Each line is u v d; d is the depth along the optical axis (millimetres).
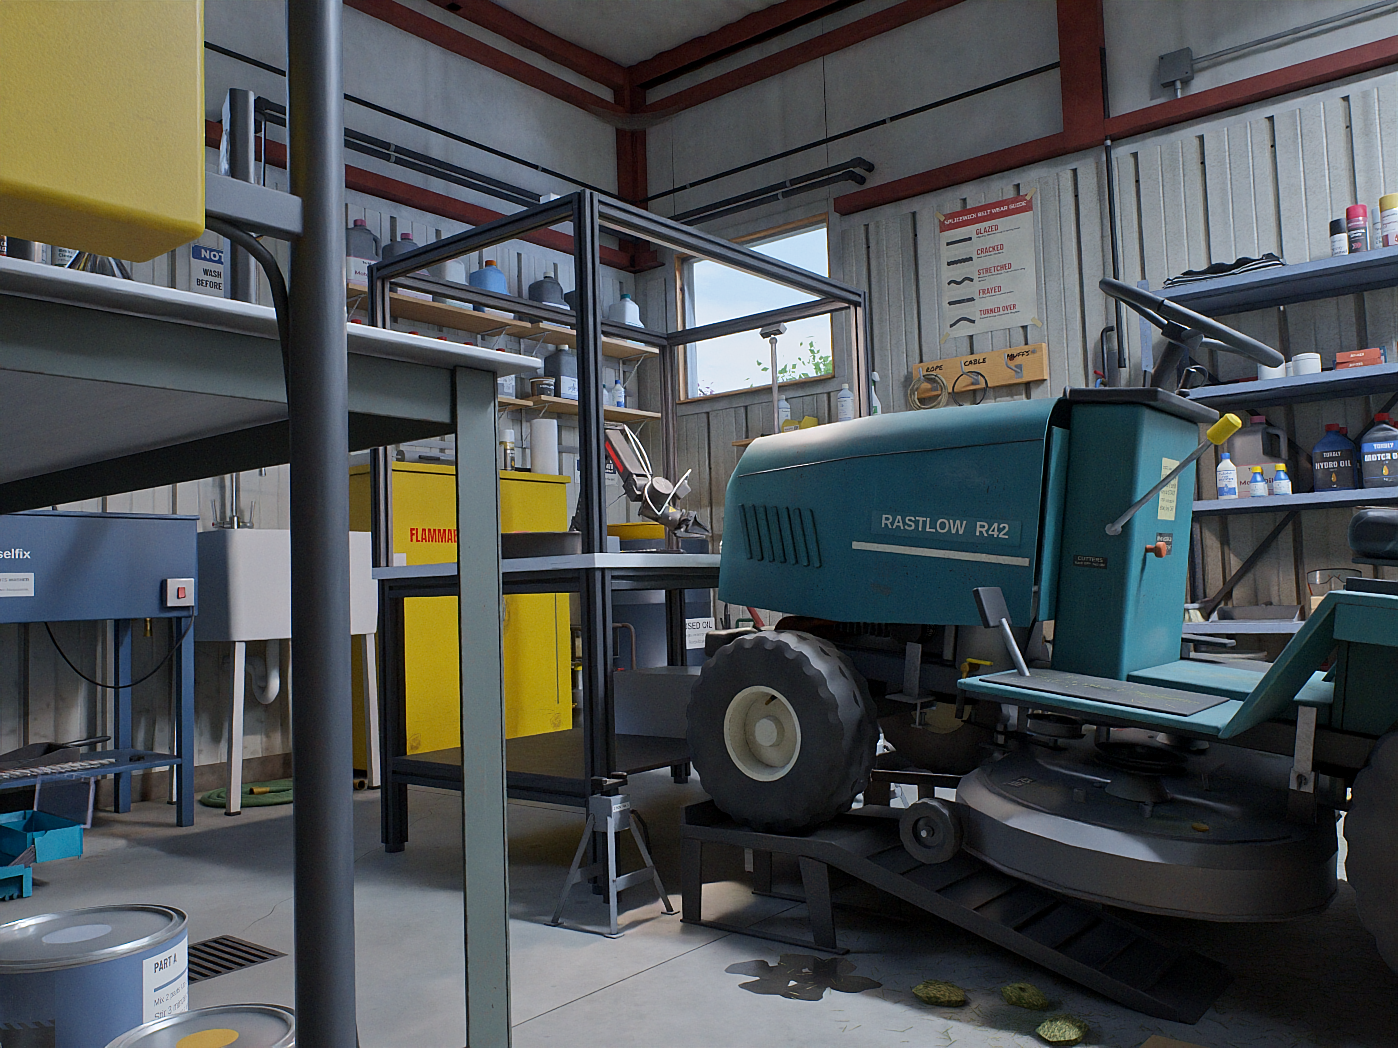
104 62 447
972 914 1753
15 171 419
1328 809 1864
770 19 5134
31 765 3056
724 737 2142
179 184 468
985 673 2037
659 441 5574
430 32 4712
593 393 2370
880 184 4748
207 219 505
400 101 4648
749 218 5279
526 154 5185
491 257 4967
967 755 2582
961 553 2018
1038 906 1842
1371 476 3309
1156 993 1621
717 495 5332
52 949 869
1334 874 1649
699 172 5476
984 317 4495
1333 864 1636
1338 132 3719
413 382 782
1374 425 3619
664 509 3050
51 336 599
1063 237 4301
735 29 5262
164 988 888
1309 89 3778
